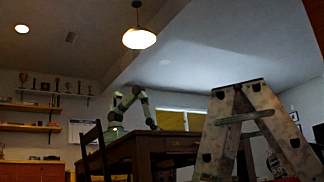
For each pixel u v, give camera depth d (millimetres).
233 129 1344
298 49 3636
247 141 1940
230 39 3245
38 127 3664
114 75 4106
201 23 2877
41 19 2963
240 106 1220
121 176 3735
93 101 4508
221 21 2870
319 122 5252
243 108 1258
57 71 4229
